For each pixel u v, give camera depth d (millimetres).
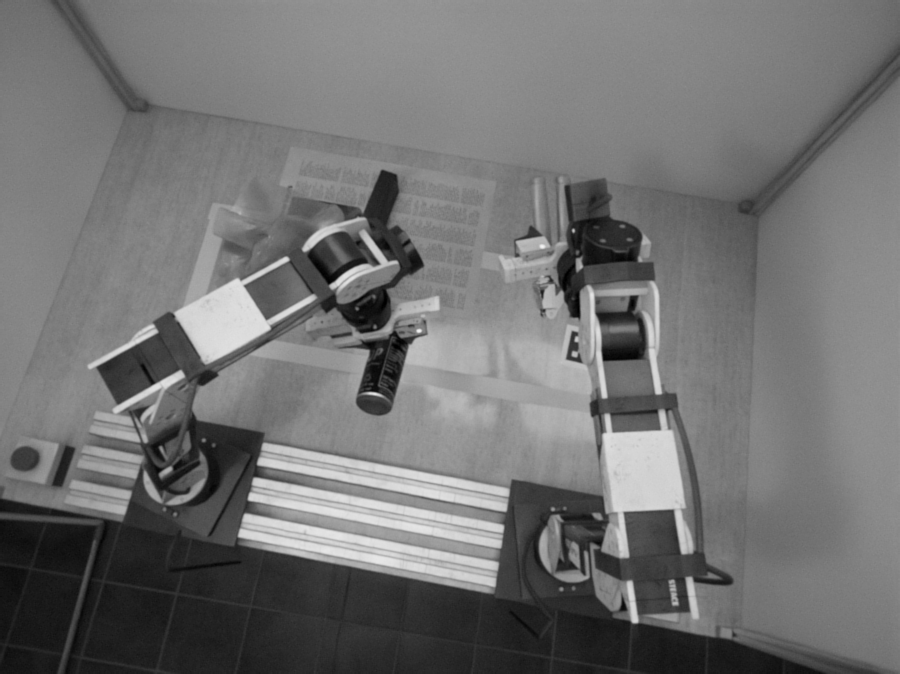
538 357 1175
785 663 1693
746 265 1235
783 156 1115
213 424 1084
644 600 579
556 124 1145
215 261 1221
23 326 1124
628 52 957
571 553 795
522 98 1096
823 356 946
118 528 1767
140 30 1109
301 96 1202
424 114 1186
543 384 1160
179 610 1708
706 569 578
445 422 1138
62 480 1091
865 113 951
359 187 1271
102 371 642
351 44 1047
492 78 1063
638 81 1009
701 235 1252
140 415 685
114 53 1182
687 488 1110
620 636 1706
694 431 1140
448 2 930
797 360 1019
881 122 906
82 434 1122
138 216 1246
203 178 1273
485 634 1702
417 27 986
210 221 1245
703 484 1113
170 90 1260
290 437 1126
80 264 1215
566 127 1147
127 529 1766
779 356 1079
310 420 1135
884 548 747
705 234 1253
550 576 1007
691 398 1157
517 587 1016
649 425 632
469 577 1025
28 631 1688
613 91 1040
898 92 879
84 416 1131
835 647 802
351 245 711
